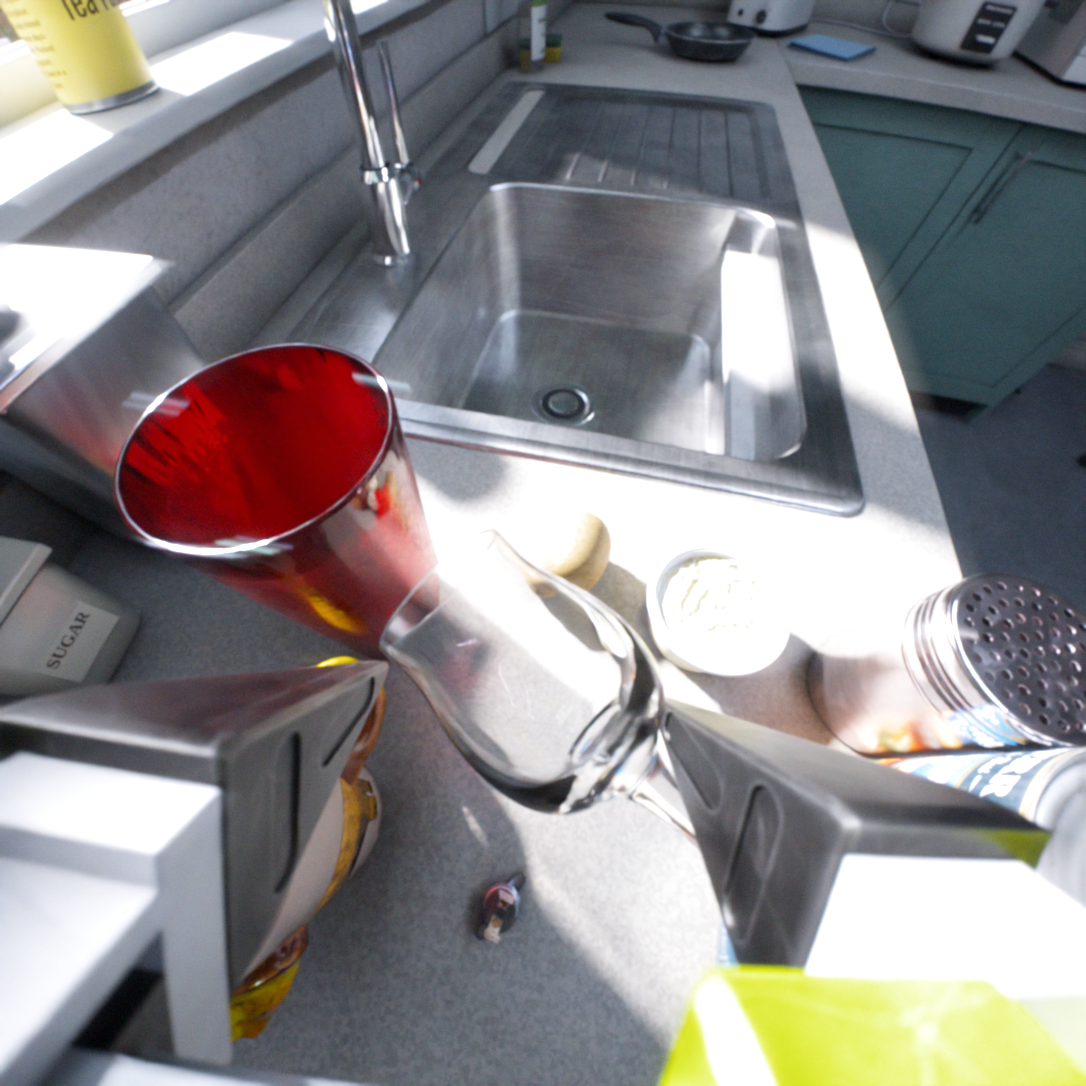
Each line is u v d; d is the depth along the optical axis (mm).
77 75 247
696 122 664
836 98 923
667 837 198
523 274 628
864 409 334
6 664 178
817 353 363
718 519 284
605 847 197
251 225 371
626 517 285
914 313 1285
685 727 82
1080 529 1326
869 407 335
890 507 288
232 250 351
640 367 610
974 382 1416
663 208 519
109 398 182
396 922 183
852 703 197
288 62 343
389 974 174
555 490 297
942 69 889
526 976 174
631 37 956
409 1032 165
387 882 191
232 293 351
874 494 293
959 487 1411
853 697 196
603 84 755
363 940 180
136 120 250
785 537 277
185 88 282
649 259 572
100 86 255
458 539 278
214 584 264
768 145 601
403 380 419
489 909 175
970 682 141
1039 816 107
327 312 399
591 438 316
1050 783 111
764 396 394
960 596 154
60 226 237
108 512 219
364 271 433
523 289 647
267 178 375
